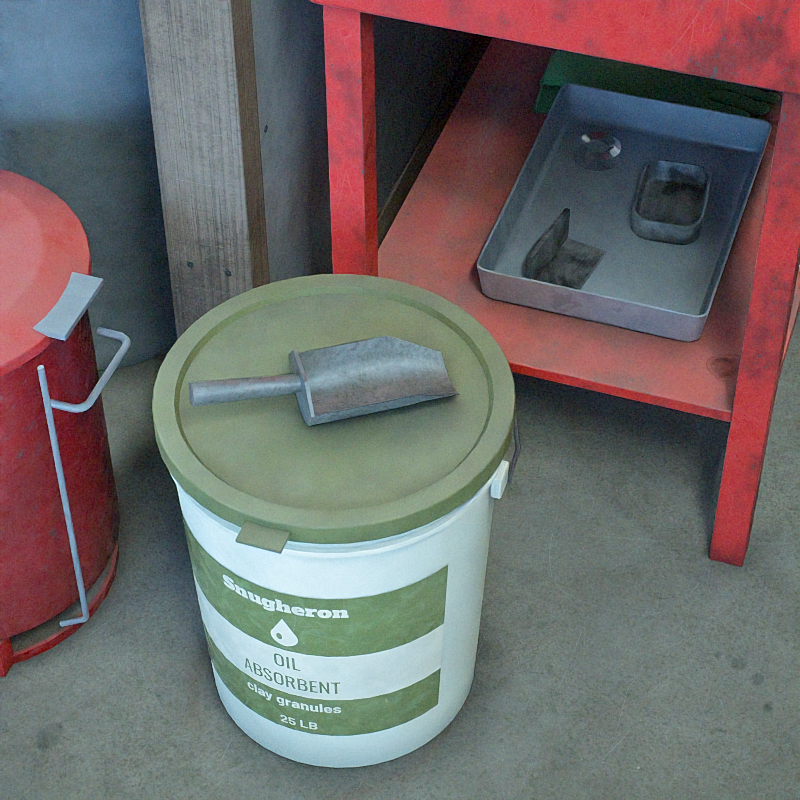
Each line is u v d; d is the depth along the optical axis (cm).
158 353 227.6
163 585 203.9
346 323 177.4
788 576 204.3
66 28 191.5
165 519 210.4
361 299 179.7
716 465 215.7
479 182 216.9
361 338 175.9
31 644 198.5
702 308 201.2
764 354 184.4
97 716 192.2
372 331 176.6
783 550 206.9
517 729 190.8
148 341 225.7
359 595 167.6
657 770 187.3
